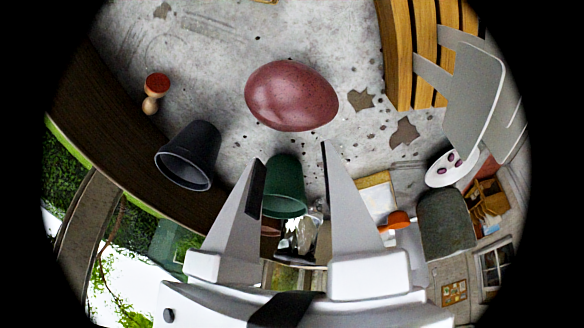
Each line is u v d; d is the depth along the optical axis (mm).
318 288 1402
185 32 99
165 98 160
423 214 238
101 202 147
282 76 93
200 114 180
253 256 66
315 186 280
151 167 188
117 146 138
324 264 322
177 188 228
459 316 1048
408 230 364
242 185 74
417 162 197
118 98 135
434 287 1788
